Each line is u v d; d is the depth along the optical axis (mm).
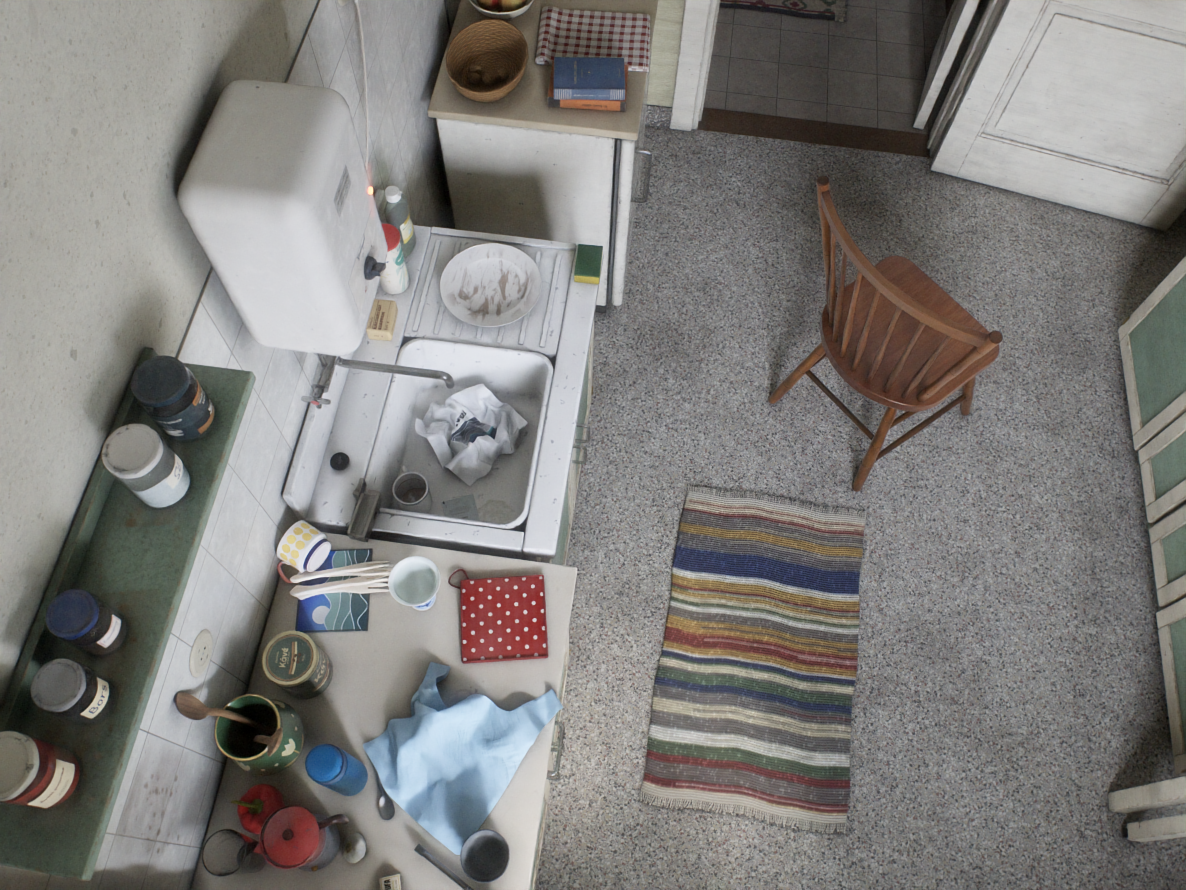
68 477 1153
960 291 3299
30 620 1110
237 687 1768
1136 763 2589
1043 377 3147
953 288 3304
